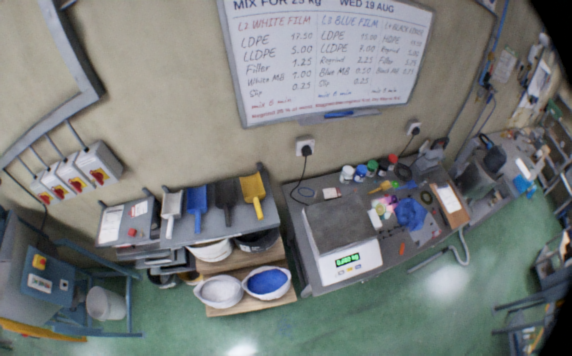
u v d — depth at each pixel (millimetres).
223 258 1210
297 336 1315
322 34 509
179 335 1362
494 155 690
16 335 919
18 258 485
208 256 1113
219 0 381
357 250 786
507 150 1039
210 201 926
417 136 1030
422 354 981
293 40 518
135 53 444
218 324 1421
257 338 1335
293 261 1695
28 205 742
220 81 601
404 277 1441
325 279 762
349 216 846
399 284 1416
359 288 1472
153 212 961
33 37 229
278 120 760
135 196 954
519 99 770
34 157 546
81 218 991
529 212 1308
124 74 482
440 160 954
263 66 576
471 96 785
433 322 1123
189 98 622
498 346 634
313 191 1058
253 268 1316
